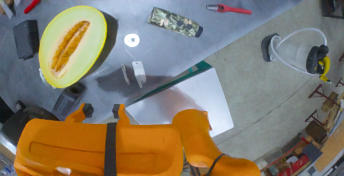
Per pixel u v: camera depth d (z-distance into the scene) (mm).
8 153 589
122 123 152
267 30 1189
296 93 1726
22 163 70
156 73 370
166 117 565
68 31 225
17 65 281
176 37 332
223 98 561
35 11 228
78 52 248
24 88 321
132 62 343
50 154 94
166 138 132
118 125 141
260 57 1328
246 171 249
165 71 371
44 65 244
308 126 2426
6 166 588
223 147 1992
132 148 119
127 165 105
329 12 966
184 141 445
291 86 1625
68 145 107
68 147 105
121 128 137
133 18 296
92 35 238
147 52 340
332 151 1934
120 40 316
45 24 255
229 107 1587
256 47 1267
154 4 287
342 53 1576
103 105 393
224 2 301
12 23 215
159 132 139
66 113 308
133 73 361
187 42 342
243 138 1973
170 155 113
